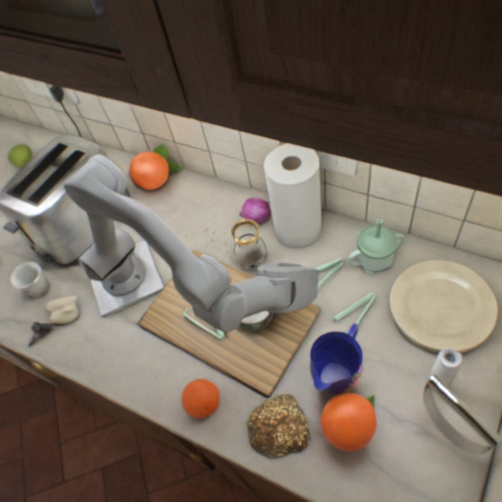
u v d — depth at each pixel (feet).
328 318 3.496
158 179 4.198
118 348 3.593
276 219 3.665
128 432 6.244
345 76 1.511
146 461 6.024
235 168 4.094
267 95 1.706
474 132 1.455
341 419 2.788
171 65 1.799
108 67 1.974
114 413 5.200
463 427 2.995
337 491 2.901
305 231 3.678
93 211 2.430
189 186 4.347
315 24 1.402
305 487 2.936
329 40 1.423
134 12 1.670
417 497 2.829
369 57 1.409
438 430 3.005
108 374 3.494
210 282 2.528
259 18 1.477
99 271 3.463
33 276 3.954
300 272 3.110
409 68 1.380
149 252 3.966
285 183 3.231
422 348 3.290
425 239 3.735
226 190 4.265
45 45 2.042
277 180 3.253
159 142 4.295
